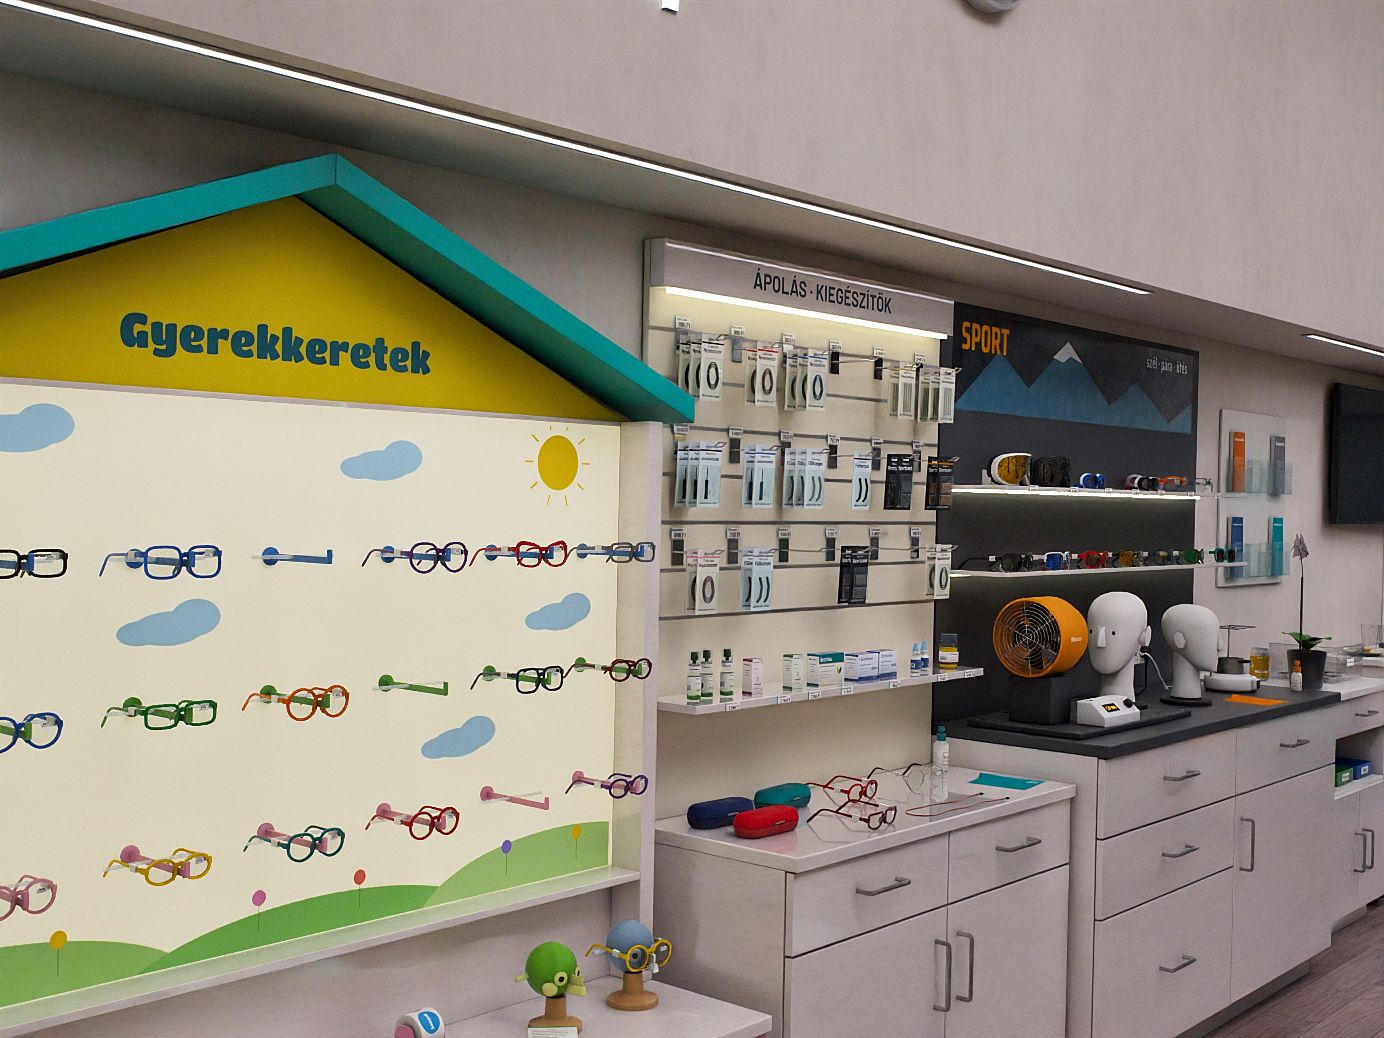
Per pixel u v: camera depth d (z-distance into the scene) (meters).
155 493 2.317
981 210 3.412
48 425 2.191
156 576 2.169
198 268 2.374
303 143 2.560
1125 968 3.809
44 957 2.204
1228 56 4.401
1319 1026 4.423
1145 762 3.867
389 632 2.651
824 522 3.635
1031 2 3.556
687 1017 2.838
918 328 3.845
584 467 2.994
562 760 2.968
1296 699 4.686
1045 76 3.613
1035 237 3.595
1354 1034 4.361
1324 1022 4.459
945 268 3.844
